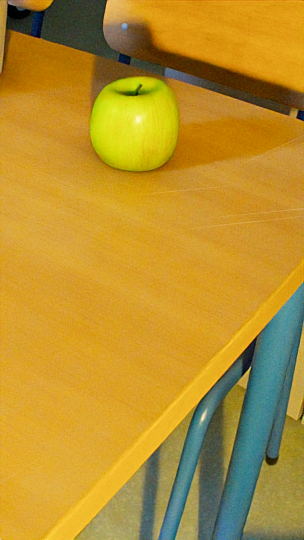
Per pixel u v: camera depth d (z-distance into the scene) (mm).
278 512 1248
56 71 776
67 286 474
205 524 1220
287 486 1296
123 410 390
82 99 719
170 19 1020
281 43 945
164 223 544
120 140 582
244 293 482
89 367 415
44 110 692
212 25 989
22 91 726
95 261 499
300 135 689
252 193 591
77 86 745
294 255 522
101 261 499
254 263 511
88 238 521
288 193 595
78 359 420
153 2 1027
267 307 480
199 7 992
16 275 480
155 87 588
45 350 424
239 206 572
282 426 1240
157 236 529
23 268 486
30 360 416
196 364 424
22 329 437
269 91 969
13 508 334
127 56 1086
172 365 421
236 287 487
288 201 585
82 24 3337
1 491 341
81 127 667
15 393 394
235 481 896
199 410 839
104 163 613
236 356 462
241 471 882
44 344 428
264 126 699
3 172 589
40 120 673
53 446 366
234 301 474
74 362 417
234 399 1468
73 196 566
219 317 460
